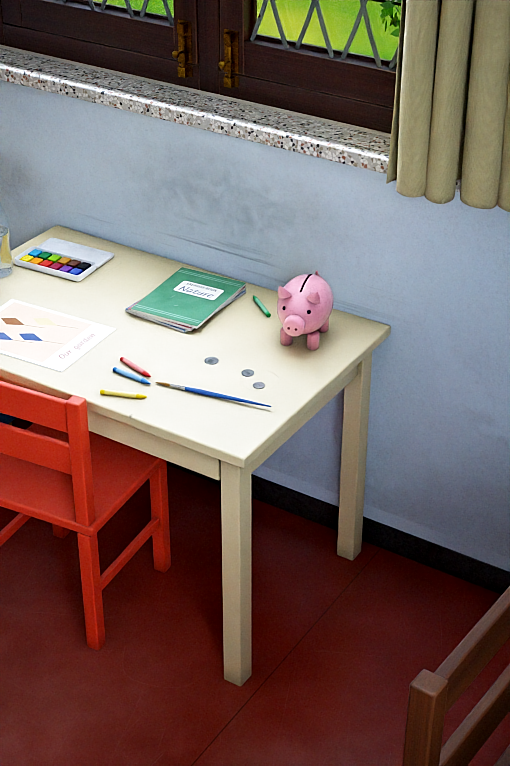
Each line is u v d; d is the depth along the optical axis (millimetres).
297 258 2642
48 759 2373
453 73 2104
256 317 2599
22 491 2532
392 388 2662
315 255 2614
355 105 2519
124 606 2716
